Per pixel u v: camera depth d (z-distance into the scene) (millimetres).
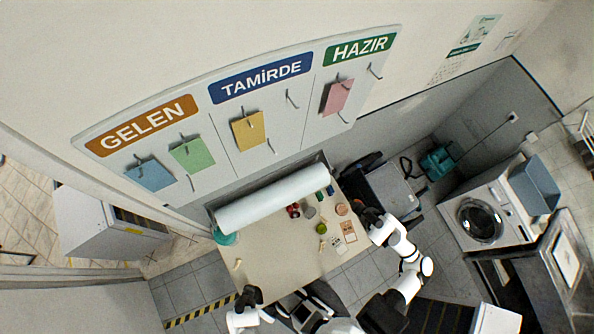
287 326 1483
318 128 707
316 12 331
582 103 861
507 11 597
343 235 1158
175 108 348
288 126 602
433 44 596
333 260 1104
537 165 1217
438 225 2019
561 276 975
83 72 218
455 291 1750
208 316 1611
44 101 208
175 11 227
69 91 224
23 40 140
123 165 389
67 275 911
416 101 1025
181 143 435
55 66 187
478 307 975
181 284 1699
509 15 635
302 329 972
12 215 1724
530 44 1056
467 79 1167
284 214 1189
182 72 313
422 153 2348
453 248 1925
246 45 331
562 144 1083
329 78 495
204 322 1587
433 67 756
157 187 476
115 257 1409
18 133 209
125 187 475
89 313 898
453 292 1746
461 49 723
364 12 373
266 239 1131
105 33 199
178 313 1596
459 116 1953
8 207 1752
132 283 1445
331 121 709
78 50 193
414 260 786
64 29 164
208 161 499
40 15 136
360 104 701
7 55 137
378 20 408
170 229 1882
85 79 227
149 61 266
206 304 1650
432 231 1993
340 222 1186
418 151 2355
